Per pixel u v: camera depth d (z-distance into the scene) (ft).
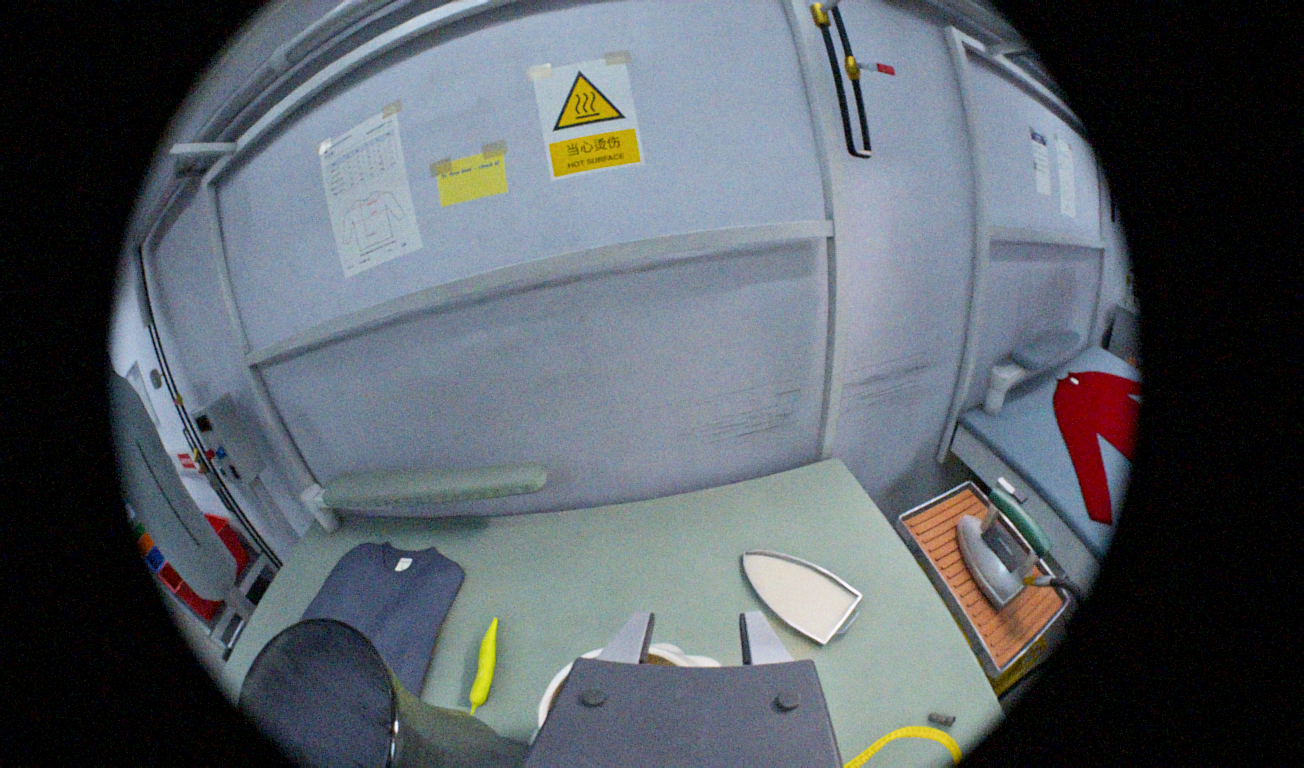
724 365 2.296
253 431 2.408
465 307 2.076
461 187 1.784
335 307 2.008
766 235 1.834
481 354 2.202
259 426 2.384
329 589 1.629
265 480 2.678
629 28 1.448
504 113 1.634
